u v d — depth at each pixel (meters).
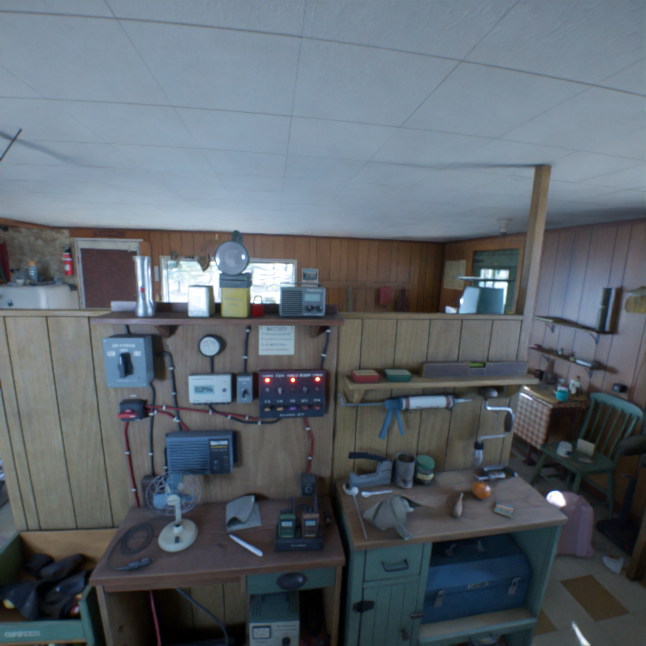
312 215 2.632
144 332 1.051
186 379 1.100
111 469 1.141
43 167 1.384
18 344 1.019
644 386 2.068
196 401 1.085
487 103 0.760
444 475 1.309
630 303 2.164
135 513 1.127
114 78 0.695
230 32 0.550
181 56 0.618
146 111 0.856
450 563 1.191
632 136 0.878
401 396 1.214
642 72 0.592
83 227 3.955
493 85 0.682
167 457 1.085
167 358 1.078
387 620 1.066
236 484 1.200
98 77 0.690
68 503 1.141
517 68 0.617
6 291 3.340
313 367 1.158
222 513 1.150
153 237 4.108
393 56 0.604
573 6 0.454
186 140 1.066
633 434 2.128
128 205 2.350
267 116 0.878
